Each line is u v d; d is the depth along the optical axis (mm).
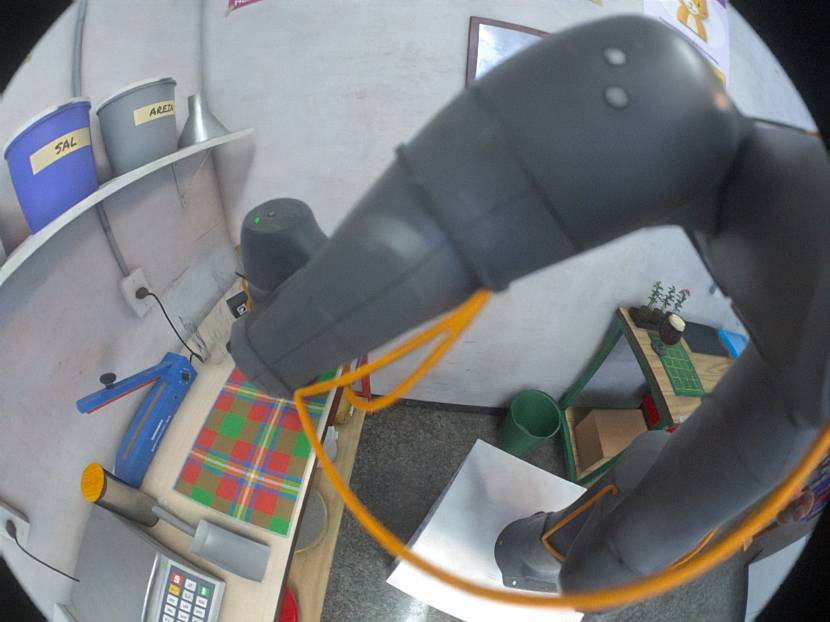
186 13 296
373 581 916
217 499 463
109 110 230
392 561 994
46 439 239
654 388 677
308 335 165
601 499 231
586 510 276
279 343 186
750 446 65
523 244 112
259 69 550
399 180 115
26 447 169
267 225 247
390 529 1113
